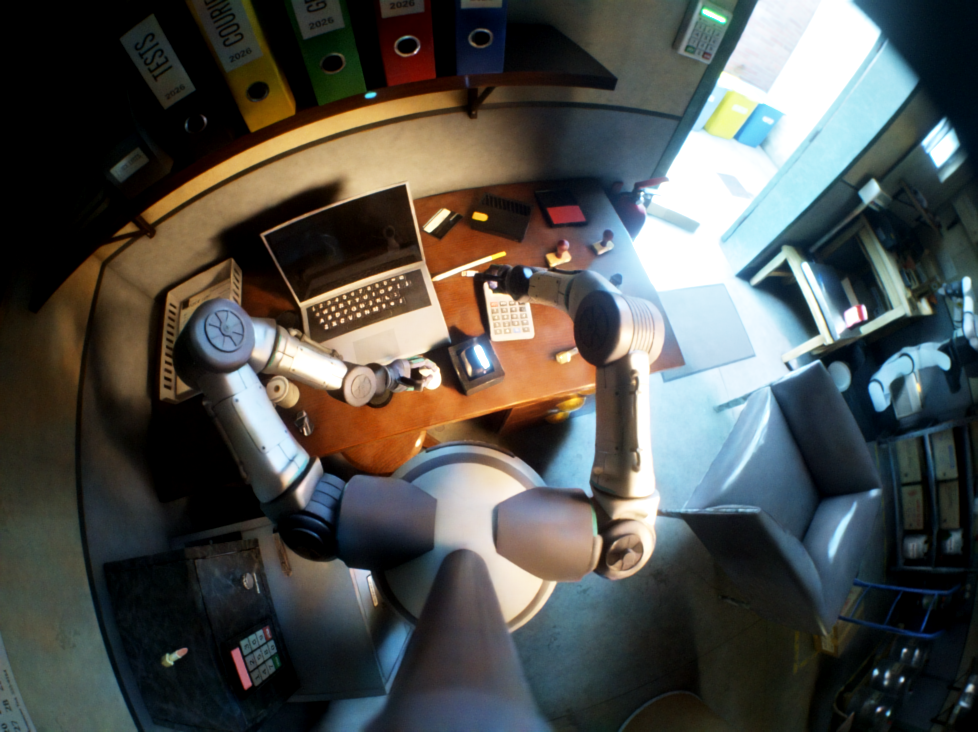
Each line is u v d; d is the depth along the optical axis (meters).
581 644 1.384
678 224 1.673
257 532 0.766
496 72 0.330
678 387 1.542
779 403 1.064
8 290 0.236
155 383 0.794
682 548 1.436
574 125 0.676
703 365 1.554
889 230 0.667
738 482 1.017
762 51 0.910
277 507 0.366
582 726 1.320
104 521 0.545
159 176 0.312
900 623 1.213
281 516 0.379
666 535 1.446
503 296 0.791
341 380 0.486
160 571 0.490
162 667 0.460
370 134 0.616
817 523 0.919
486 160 0.779
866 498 0.775
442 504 0.379
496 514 0.376
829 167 0.649
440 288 0.815
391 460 1.050
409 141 0.667
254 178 0.615
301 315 0.810
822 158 0.658
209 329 0.296
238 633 0.571
